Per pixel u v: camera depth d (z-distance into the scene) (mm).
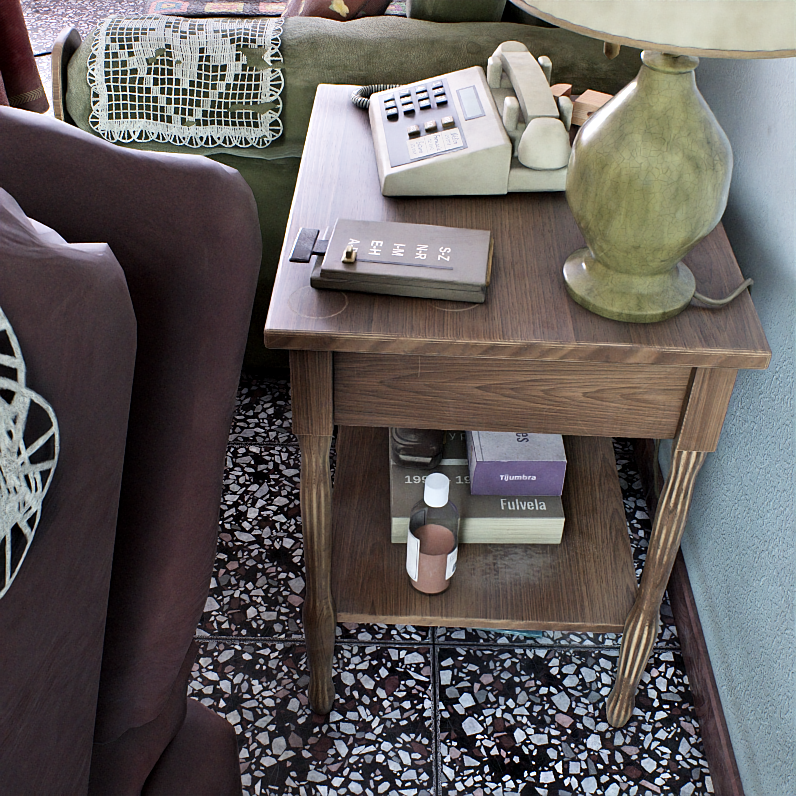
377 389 1059
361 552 1363
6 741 373
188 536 530
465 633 1503
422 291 1018
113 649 566
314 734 1372
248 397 1885
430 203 1169
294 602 1537
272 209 1619
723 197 947
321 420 1071
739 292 1037
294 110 1501
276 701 1408
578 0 774
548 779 1332
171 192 430
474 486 1371
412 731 1380
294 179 1591
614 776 1337
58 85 1515
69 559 364
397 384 1055
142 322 439
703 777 1339
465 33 1529
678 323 1009
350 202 1165
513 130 1171
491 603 1305
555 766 1346
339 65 1490
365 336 982
